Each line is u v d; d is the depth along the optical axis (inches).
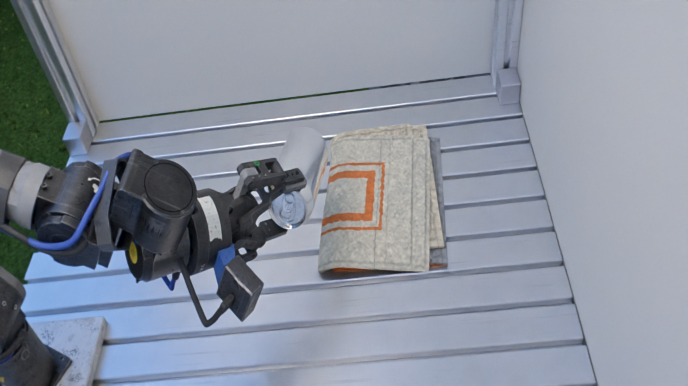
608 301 27.09
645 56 21.64
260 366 32.37
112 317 35.38
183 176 23.34
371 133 40.61
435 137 40.43
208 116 45.19
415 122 41.91
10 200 22.51
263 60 43.26
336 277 35.02
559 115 32.64
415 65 43.58
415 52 42.91
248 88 44.75
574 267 31.80
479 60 43.34
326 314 33.62
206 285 35.88
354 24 41.50
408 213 35.89
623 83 23.76
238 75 44.03
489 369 30.48
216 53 42.88
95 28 41.59
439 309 32.95
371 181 37.81
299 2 40.46
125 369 33.19
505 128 40.44
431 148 39.80
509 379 30.03
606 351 27.79
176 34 41.91
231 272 25.07
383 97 43.91
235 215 26.93
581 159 29.48
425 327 32.35
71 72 43.06
